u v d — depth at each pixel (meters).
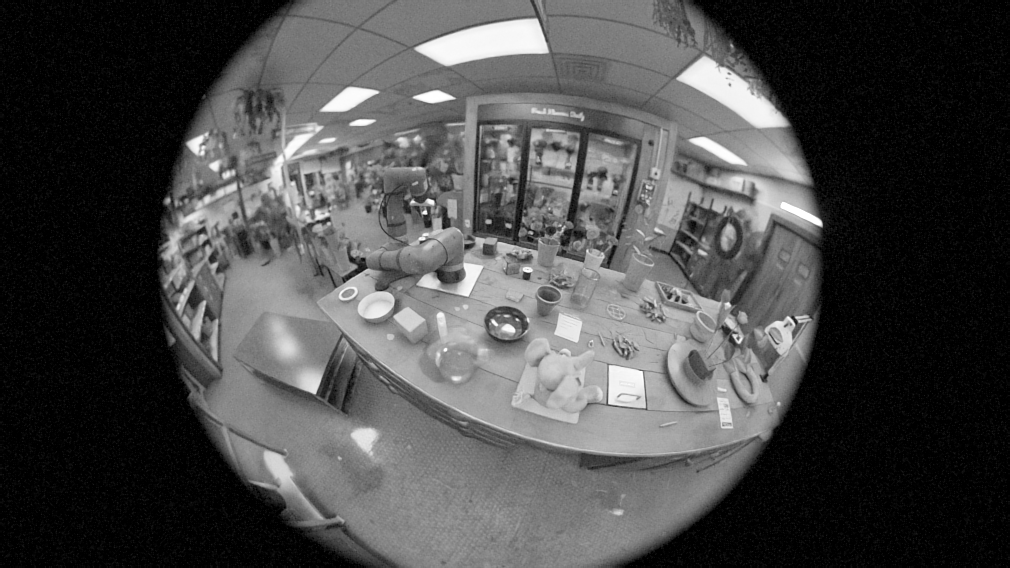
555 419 0.396
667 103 1.094
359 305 0.675
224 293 1.236
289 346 0.800
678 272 3.009
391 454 0.703
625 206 2.034
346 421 0.802
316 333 0.976
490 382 0.506
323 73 0.806
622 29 0.406
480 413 0.417
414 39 0.791
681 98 0.835
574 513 0.377
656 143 1.491
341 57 0.698
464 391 0.473
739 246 0.965
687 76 0.481
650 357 0.538
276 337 0.808
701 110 0.779
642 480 0.431
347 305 0.714
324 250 1.744
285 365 0.670
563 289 0.935
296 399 0.759
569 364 0.370
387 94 1.962
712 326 0.528
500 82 1.882
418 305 0.777
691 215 2.926
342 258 1.730
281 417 0.555
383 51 0.855
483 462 0.756
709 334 0.493
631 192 1.917
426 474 0.637
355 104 1.985
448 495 0.532
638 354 0.561
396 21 0.500
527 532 0.305
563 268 1.121
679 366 0.436
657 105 1.266
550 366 0.378
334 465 0.479
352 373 1.161
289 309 1.548
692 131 1.351
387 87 1.709
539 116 1.967
